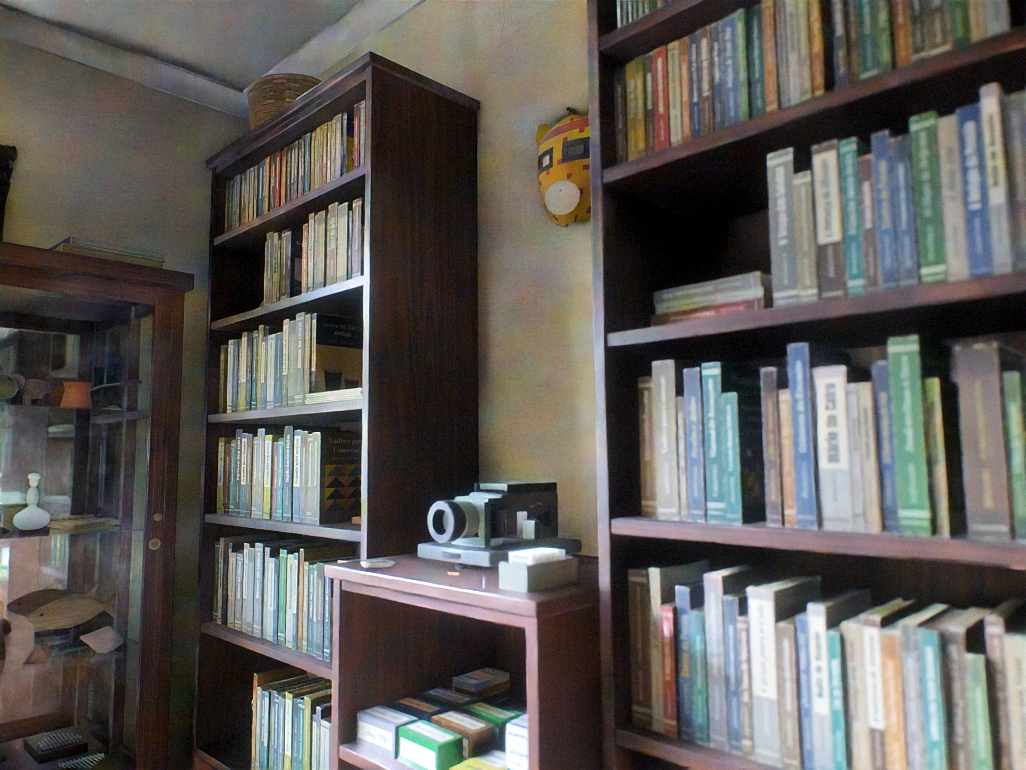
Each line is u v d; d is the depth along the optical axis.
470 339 1.776
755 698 0.957
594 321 1.139
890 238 0.877
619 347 1.124
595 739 1.120
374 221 1.599
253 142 2.024
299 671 1.958
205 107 2.669
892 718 0.838
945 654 0.812
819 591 1.052
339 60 2.373
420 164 1.707
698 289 1.119
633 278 1.192
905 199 0.869
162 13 2.230
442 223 1.741
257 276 2.252
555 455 1.619
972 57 0.802
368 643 1.437
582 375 1.581
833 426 0.911
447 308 1.731
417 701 1.440
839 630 0.902
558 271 1.649
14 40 2.243
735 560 1.281
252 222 1.994
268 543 1.905
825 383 0.921
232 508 2.038
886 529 0.863
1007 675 0.766
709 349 1.155
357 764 1.329
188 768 2.443
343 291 1.661
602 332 1.127
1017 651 0.761
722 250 1.340
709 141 1.024
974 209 0.817
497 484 1.419
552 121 1.694
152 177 2.514
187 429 2.530
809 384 0.932
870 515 0.872
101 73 2.423
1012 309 0.853
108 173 2.414
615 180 1.140
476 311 1.798
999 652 0.777
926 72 0.834
